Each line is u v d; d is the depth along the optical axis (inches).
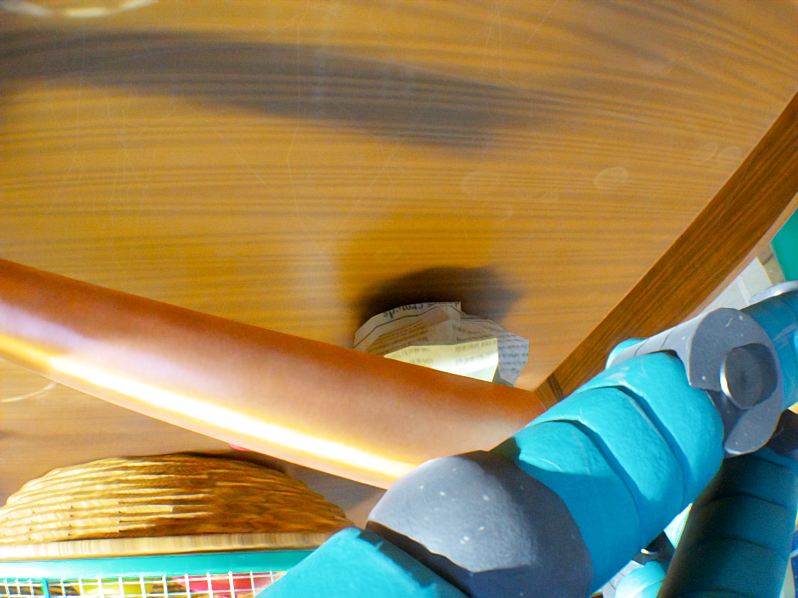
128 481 12.34
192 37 5.43
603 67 6.78
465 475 2.19
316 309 9.93
